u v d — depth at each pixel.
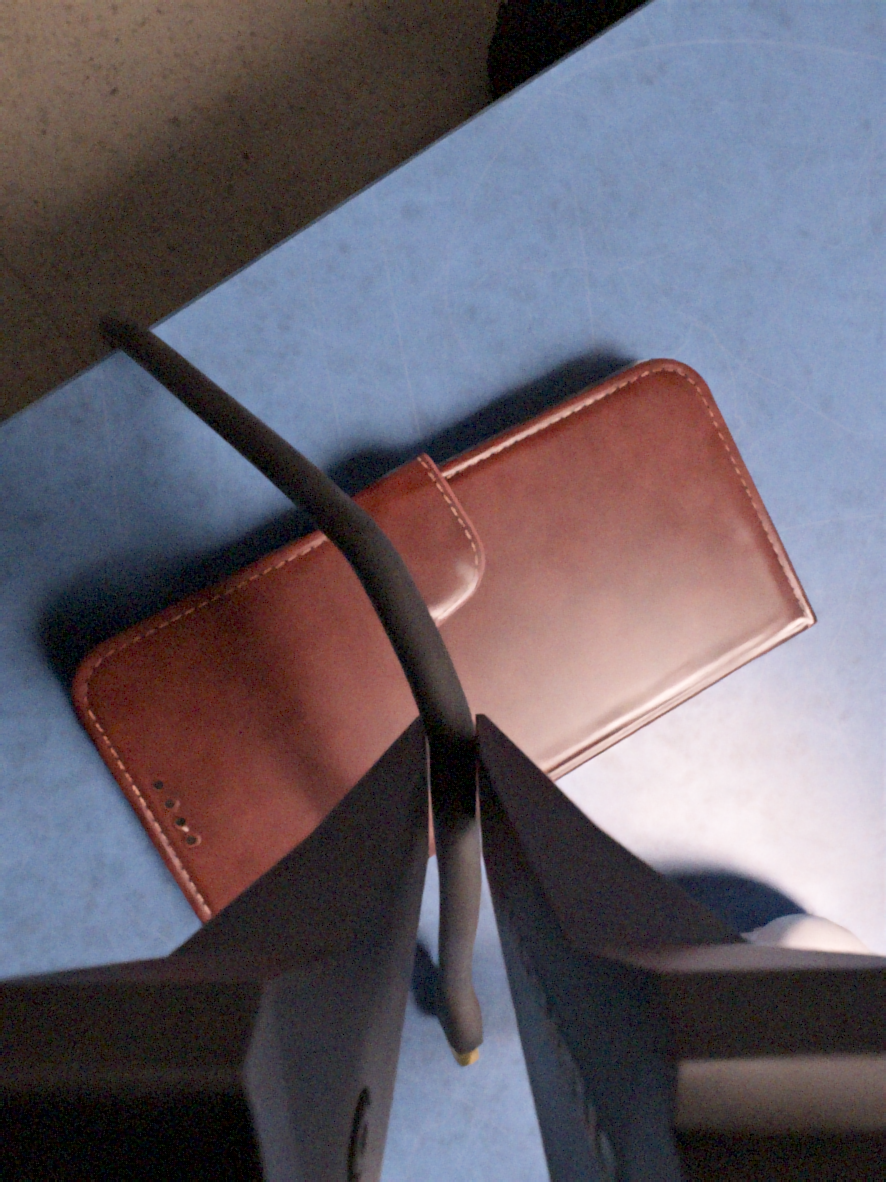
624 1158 0.057
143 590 0.183
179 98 0.983
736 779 0.211
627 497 0.183
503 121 0.194
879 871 0.219
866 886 0.218
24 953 0.182
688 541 0.186
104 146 0.970
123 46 0.970
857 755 0.216
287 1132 0.053
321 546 0.172
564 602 0.181
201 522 0.185
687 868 0.209
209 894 0.170
